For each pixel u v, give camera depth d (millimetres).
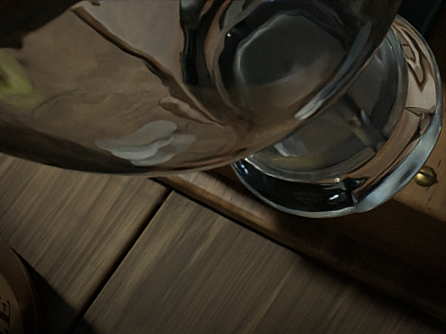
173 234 386
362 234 347
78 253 390
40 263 391
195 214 388
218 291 372
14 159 415
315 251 361
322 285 366
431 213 270
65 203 401
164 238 386
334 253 358
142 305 375
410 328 352
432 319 352
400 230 321
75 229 395
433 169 274
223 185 378
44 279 387
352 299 361
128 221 392
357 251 357
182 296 374
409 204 273
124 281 381
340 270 362
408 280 348
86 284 383
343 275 366
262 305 366
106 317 375
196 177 382
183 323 369
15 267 370
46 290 385
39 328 370
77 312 379
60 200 402
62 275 387
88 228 394
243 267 375
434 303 343
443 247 312
